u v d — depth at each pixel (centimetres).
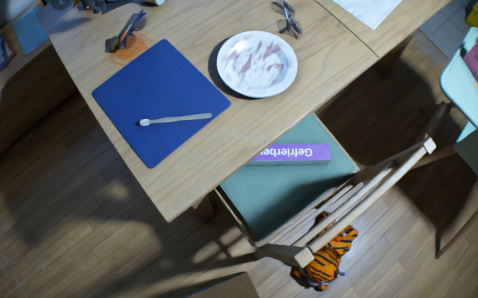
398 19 92.4
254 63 85.8
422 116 163.2
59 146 159.4
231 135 80.0
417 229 144.3
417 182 151.8
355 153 156.9
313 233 75.4
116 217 148.1
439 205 147.7
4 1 124.2
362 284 137.2
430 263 138.6
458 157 155.6
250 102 82.7
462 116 163.5
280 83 82.3
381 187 63.8
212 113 81.6
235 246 144.1
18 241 143.4
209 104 82.3
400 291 135.2
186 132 80.1
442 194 149.5
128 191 152.0
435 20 186.6
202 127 80.4
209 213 139.1
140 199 150.8
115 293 137.0
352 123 161.9
